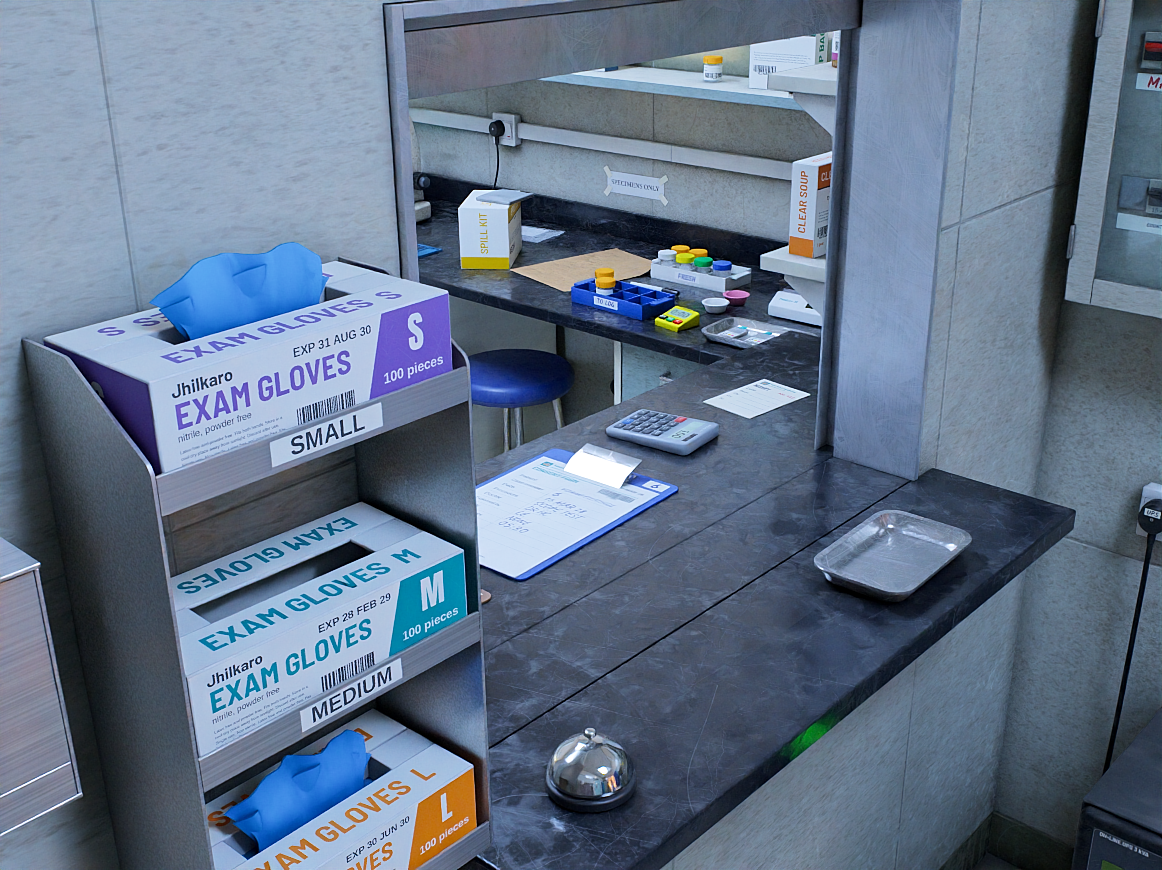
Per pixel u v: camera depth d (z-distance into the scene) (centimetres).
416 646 97.3
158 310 88.3
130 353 80.3
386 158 101.5
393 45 98.3
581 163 352.3
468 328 341.5
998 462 207.5
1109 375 208.5
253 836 99.5
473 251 320.0
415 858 104.5
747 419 206.3
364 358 87.4
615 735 130.5
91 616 88.8
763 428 202.9
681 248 313.7
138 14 83.7
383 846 101.2
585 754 120.0
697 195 329.1
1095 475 215.0
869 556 163.2
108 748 93.9
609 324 280.2
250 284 86.9
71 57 81.2
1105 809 165.8
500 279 313.0
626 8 136.3
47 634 73.3
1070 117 194.9
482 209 315.7
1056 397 215.7
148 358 79.3
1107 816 165.2
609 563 163.6
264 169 93.6
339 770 104.3
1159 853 160.6
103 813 97.3
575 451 195.7
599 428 203.8
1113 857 165.1
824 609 152.4
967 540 162.2
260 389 81.7
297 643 89.4
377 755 108.5
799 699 135.8
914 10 163.6
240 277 86.6
